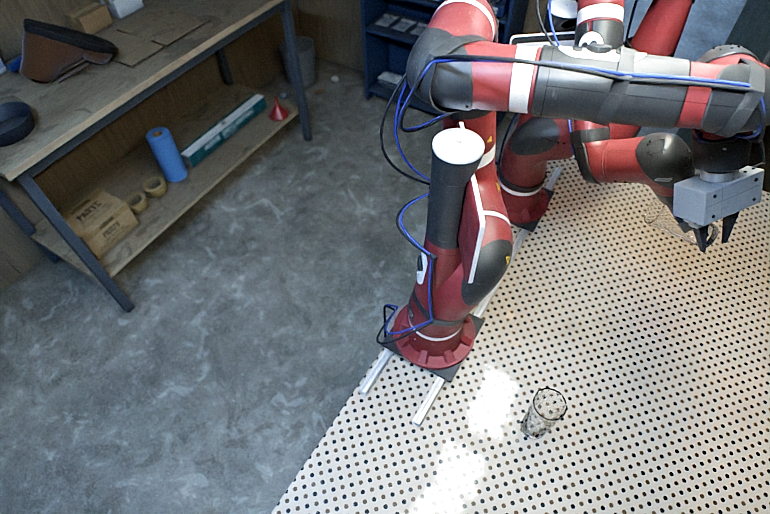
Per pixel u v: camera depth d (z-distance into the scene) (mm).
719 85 533
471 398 1135
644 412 1101
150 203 2333
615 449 1051
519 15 2424
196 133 2669
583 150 919
